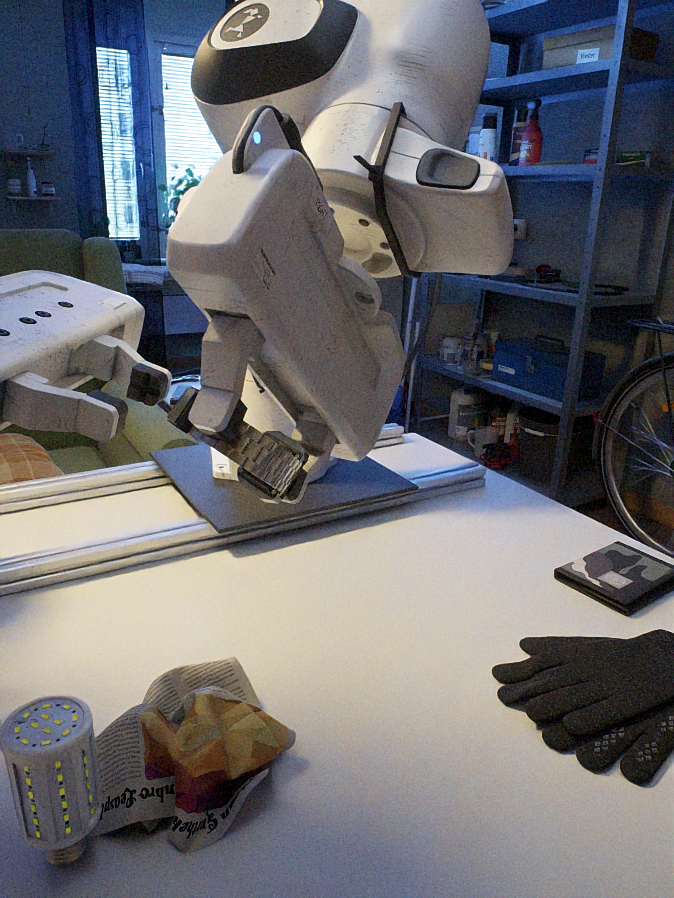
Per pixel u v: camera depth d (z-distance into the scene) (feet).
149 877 1.388
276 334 0.976
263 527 2.825
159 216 14.308
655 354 8.246
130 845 1.457
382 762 1.703
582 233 8.913
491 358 10.405
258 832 1.500
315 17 1.232
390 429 3.924
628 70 7.204
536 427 8.616
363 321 1.235
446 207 1.096
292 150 0.928
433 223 1.147
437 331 10.318
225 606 2.339
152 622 2.236
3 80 12.163
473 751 1.746
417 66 1.186
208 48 1.292
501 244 1.142
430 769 1.686
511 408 9.919
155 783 1.507
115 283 5.880
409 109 1.155
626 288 8.232
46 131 12.757
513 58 9.392
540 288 8.184
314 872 1.412
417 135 1.118
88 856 1.428
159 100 13.680
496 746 1.764
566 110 8.834
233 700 1.670
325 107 1.200
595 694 1.888
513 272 9.045
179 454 3.375
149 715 1.540
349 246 1.277
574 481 8.929
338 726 1.817
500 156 9.799
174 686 1.824
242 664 2.049
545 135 9.194
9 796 1.564
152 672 1.999
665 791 1.637
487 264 1.194
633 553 2.685
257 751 1.618
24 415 1.005
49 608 2.291
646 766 1.678
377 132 1.127
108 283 5.852
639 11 7.679
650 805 1.596
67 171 13.148
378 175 1.069
